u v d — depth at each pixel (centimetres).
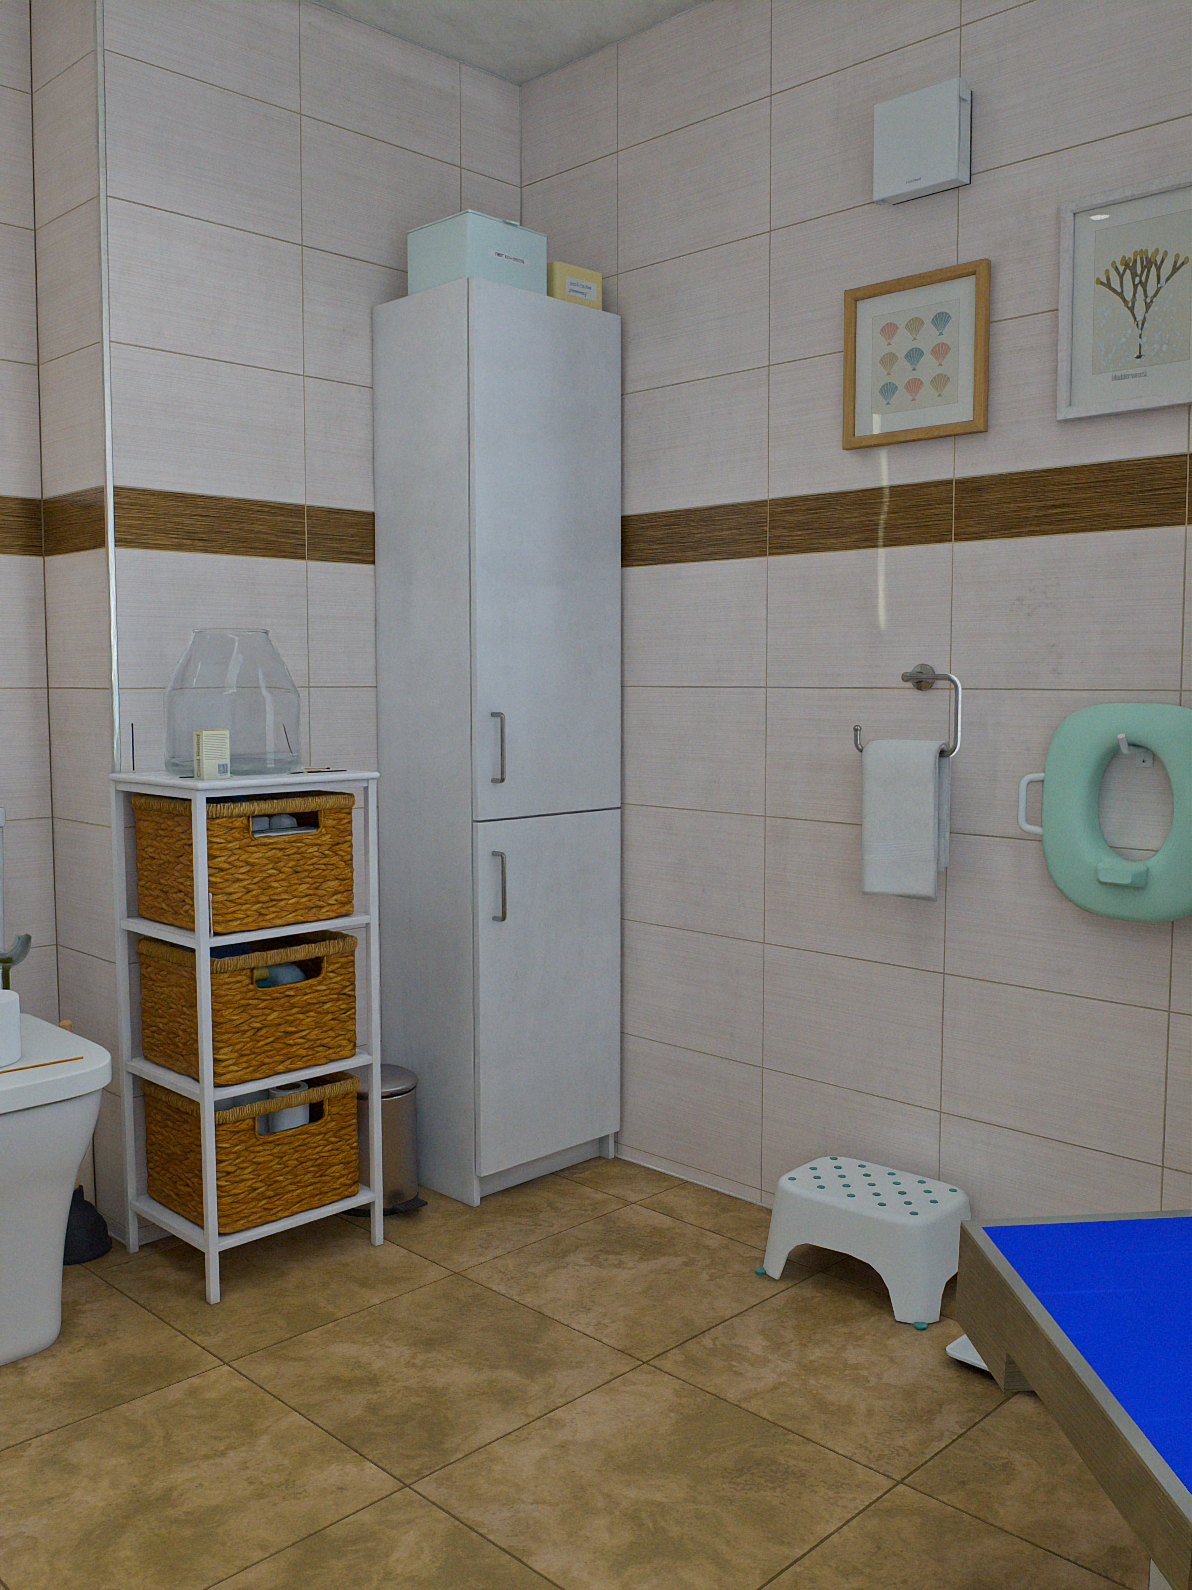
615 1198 276.5
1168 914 205.9
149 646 247.8
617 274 285.1
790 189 253.2
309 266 266.6
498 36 278.5
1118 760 216.1
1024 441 224.0
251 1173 234.8
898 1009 247.8
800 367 254.1
